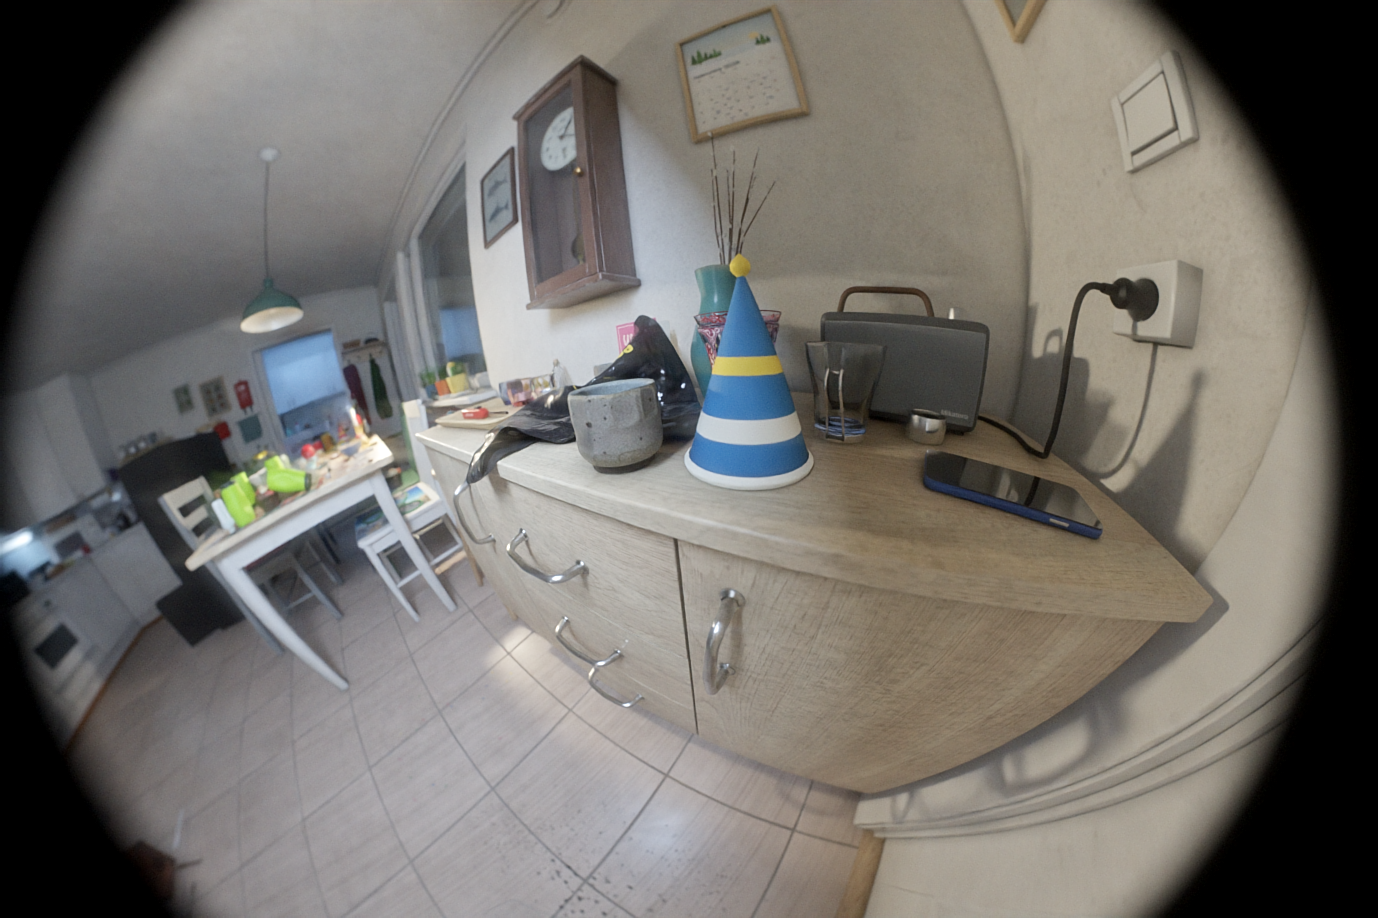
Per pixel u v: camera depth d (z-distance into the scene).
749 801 0.368
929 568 0.101
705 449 0.210
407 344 1.753
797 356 0.470
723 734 0.368
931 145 0.171
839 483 0.185
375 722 0.437
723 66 0.230
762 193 0.361
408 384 2.470
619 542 0.245
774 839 0.271
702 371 0.437
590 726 0.586
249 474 0.992
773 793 0.375
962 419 0.223
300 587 0.905
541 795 0.386
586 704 0.649
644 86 0.312
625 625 0.324
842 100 0.197
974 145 0.129
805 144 0.276
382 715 0.469
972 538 0.106
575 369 0.779
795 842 0.253
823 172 0.291
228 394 0.881
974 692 0.106
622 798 0.399
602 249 0.464
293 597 0.814
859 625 0.147
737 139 0.321
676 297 0.541
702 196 0.412
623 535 0.237
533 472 0.262
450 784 0.352
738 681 0.252
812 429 0.293
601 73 0.281
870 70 0.136
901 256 0.298
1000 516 0.112
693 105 0.304
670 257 0.506
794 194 0.336
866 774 0.222
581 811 0.360
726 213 0.410
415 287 1.413
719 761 0.476
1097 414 0.104
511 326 0.865
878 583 0.119
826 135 0.250
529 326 0.814
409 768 0.350
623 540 0.241
